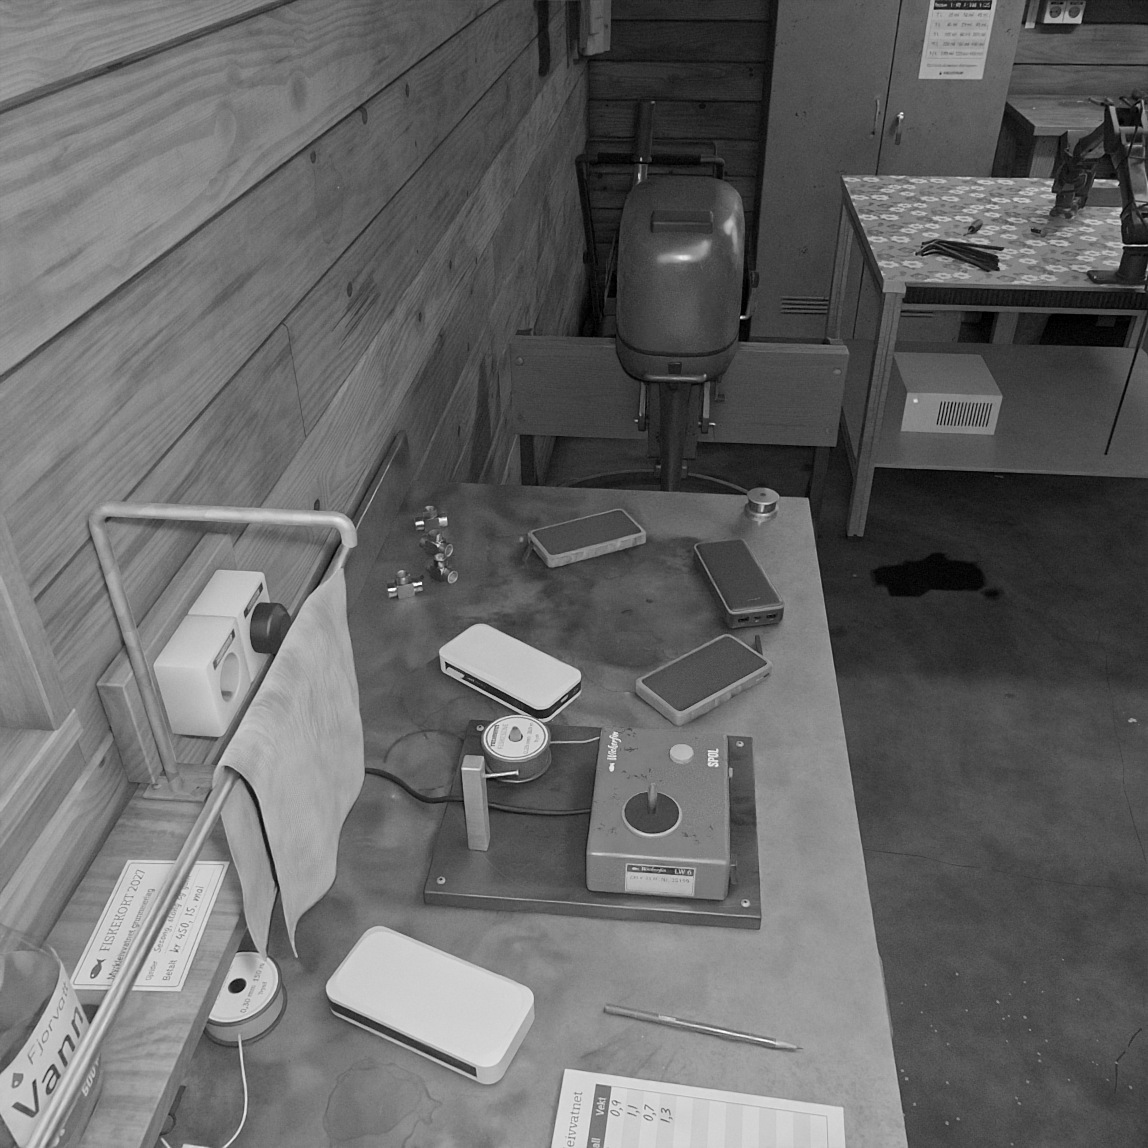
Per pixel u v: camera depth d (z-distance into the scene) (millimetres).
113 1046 653
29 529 690
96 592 774
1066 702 2511
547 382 2253
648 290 1754
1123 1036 1809
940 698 2525
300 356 1164
